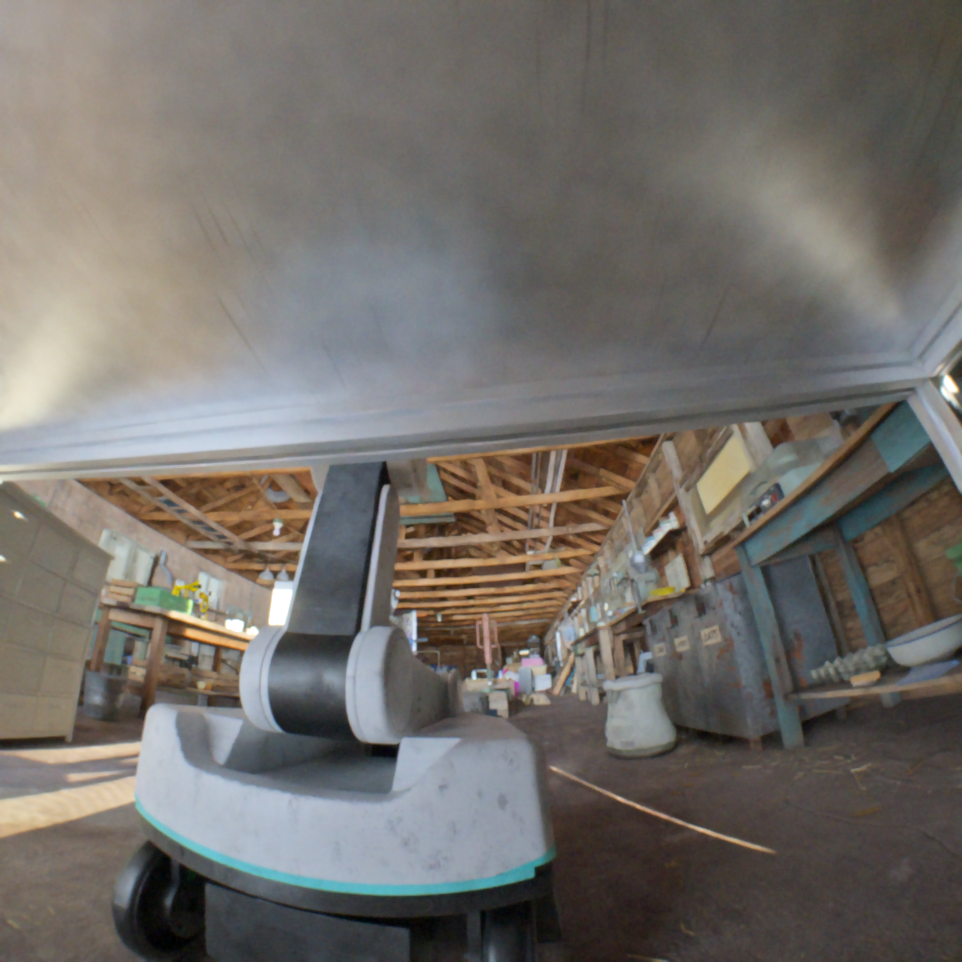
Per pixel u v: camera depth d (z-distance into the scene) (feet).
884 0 0.357
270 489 17.217
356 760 1.849
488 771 1.077
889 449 2.258
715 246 0.890
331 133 0.675
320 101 0.623
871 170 0.661
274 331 1.077
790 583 4.514
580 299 1.035
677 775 3.408
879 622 3.520
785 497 3.576
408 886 0.792
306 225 0.832
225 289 0.947
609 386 1.248
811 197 0.750
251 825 0.883
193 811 0.921
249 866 0.790
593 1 0.492
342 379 1.253
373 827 0.908
